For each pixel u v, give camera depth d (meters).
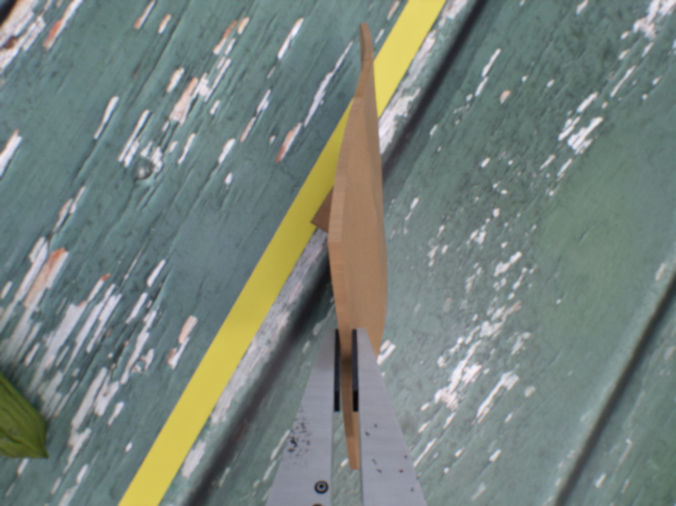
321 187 0.354
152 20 0.345
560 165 0.370
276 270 0.350
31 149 0.337
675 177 0.378
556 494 0.367
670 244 0.377
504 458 0.364
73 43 0.341
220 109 0.349
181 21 0.347
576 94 0.372
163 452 0.342
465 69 0.365
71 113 0.340
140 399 0.341
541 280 0.368
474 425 0.362
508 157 0.367
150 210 0.344
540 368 0.367
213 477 0.345
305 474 0.130
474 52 0.366
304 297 0.352
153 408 0.342
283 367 0.350
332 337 0.182
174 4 0.347
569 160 0.371
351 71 0.357
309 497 0.124
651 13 0.378
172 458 0.343
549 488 0.366
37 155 0.338
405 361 0.358
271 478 0.349
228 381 0.347
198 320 0.346
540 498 0.366
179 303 0.345
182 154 0.346
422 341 0.359
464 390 0.362
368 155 0.232
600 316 0.372
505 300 0.365
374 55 0.359
